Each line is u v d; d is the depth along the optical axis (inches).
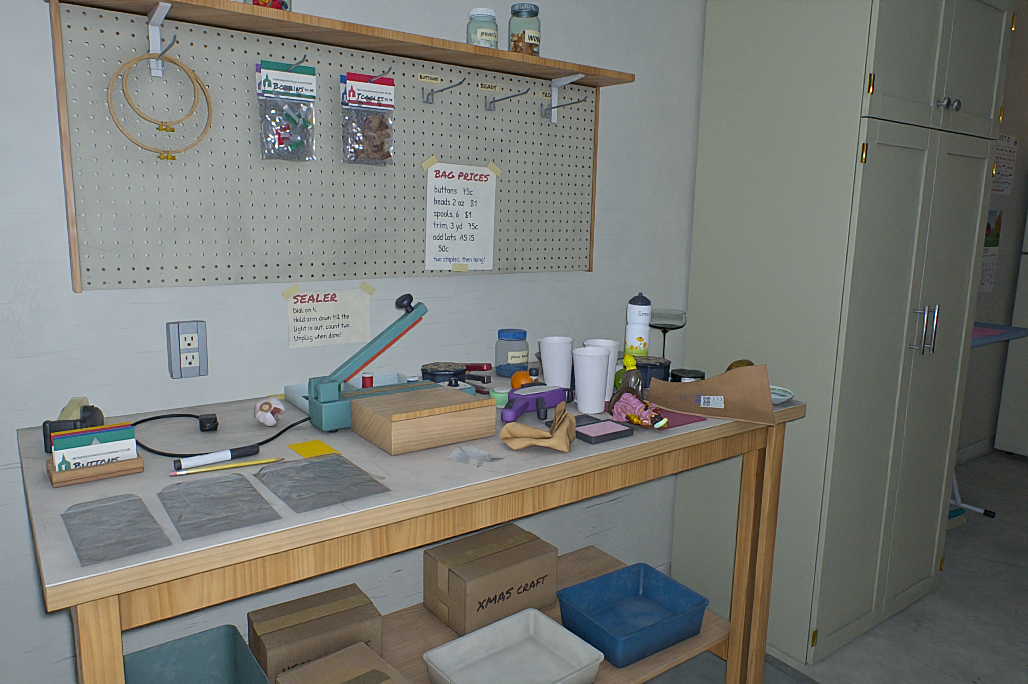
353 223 65.43
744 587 70.87
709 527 95.86
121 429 45.81
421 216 69.39
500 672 65.69
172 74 55.04
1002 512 132.69
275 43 59.12
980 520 128.91
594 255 85.43
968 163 90.35
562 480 52.72
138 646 61.41
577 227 81.17
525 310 80.57
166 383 59.58
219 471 46.31
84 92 51.90
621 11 82.26
